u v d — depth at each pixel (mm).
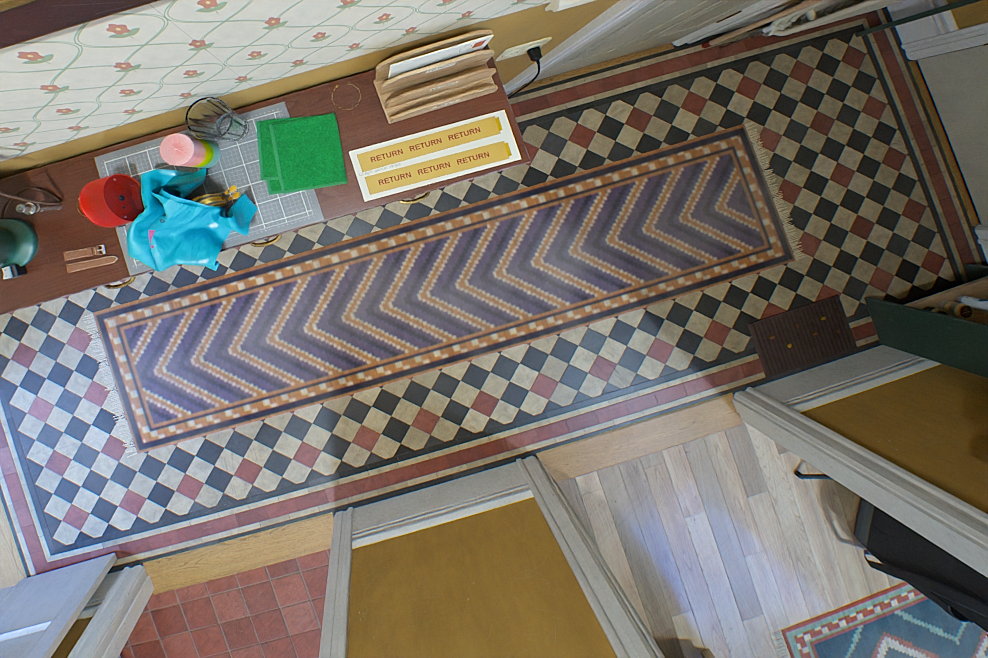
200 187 666
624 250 1464
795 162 1481
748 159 1478
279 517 1427
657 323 1455
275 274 1467
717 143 1481
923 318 1287
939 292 1353
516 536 1163
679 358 1448
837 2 1246
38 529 1429
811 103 1492
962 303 1297
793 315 1448
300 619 1409
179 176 644
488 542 1170
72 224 667
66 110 488
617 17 752
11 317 1469
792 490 1421
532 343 1454
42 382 1456
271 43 472
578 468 1427
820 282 1458
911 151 1480
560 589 988
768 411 1314
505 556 1113
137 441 1439
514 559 1097
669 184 1475
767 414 1312
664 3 824
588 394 1443
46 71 380
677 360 1447
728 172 1476
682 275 1458
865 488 1028
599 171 1479
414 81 630
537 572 1045
